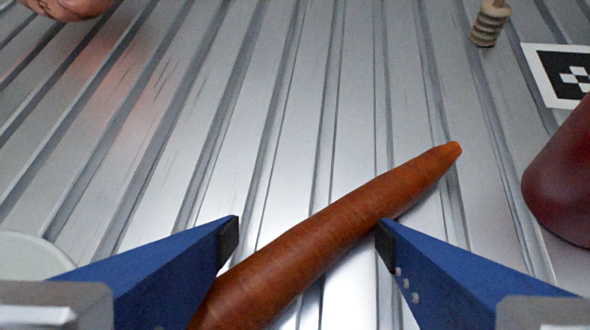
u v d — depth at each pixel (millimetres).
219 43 270
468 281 74
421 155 178
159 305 82
